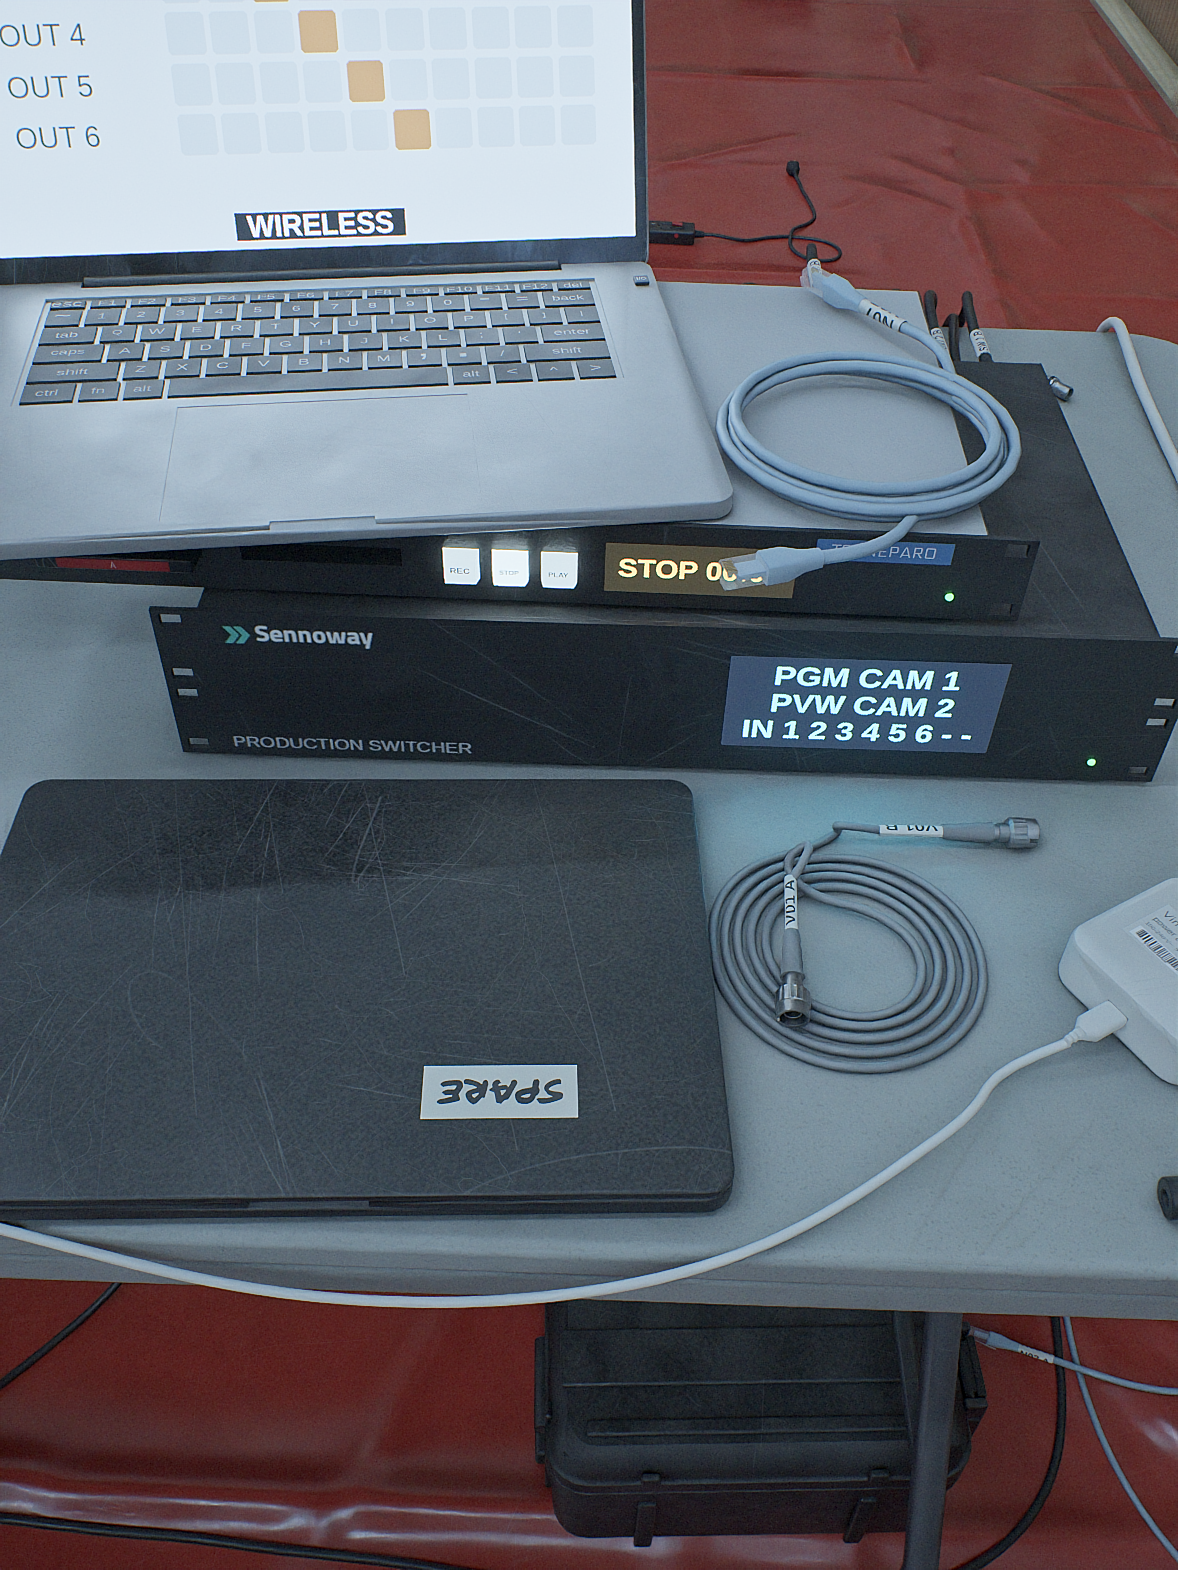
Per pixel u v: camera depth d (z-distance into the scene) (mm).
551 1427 1045
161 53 716
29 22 703
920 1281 526
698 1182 519
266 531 590
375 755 699
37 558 623
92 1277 546
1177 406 984
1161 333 2677
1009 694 664
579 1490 1033
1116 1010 583
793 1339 1076
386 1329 1247
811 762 697
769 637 644
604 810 661
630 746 692
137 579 644
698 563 626
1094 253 2932
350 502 603
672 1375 1054
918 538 613
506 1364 1227
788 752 693
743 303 771
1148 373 1018
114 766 698
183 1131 530
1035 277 2842
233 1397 1201
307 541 596
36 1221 522
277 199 747
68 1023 564
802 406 692
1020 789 701
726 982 606
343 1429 1184
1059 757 692
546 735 688
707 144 3325
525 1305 1266
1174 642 641
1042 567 680
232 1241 521
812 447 664
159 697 736
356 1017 570
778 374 690
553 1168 522
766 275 2818
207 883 621
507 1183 517
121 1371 1215
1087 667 652
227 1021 567
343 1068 552
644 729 684
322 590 645
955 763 696
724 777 702
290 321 722
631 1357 1063
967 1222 531
